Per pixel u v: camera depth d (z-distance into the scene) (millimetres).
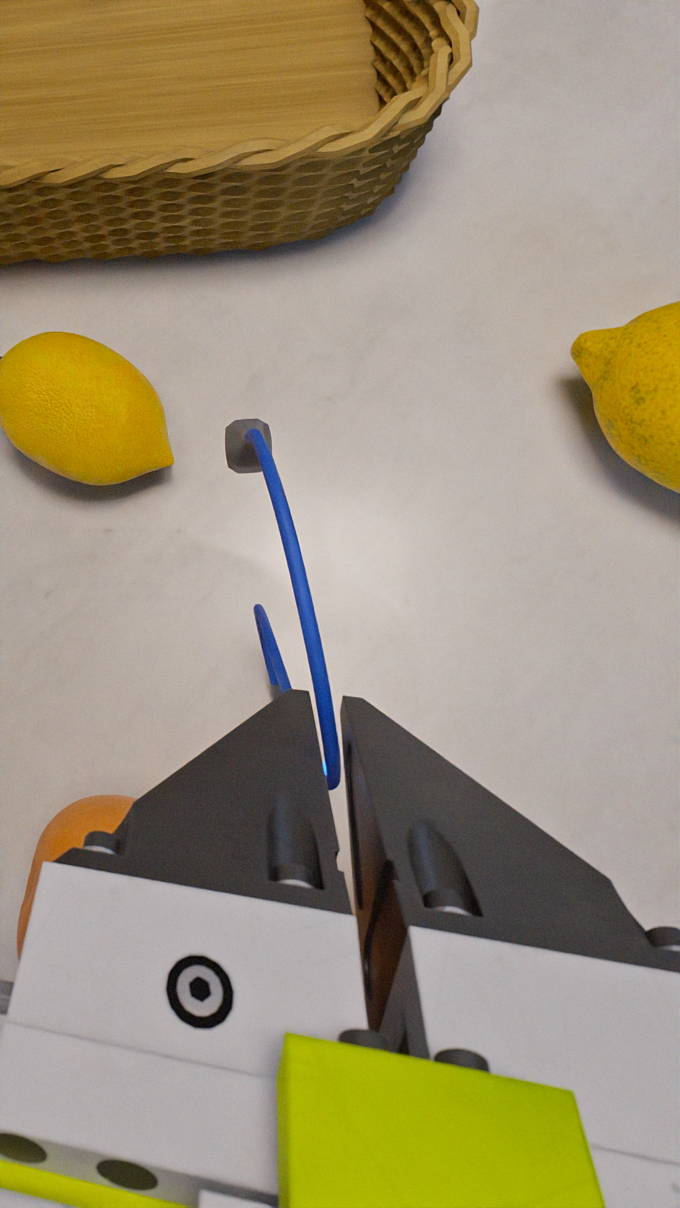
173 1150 87
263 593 336
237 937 107
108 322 401
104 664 337
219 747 150
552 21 420
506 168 392
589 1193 76
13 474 379
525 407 346
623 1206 82
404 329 370
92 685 335
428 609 322
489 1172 77
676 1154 87
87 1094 92
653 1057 94
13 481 377
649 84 395
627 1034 96
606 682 301
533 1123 81
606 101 396
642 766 288
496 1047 96
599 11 417
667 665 299
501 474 337
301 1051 86
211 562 345
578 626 310
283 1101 85
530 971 103
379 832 129
